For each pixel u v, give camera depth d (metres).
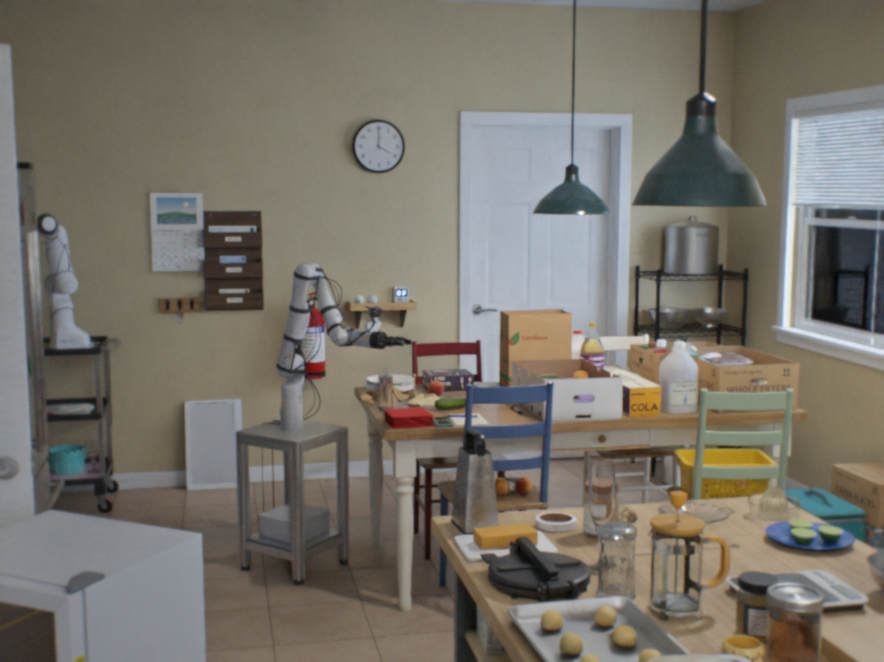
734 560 2.280
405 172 6.220
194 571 2.621
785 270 5.982
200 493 6.028
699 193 2.018
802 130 5.802
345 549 4.887
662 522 1.971
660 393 4.439
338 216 6.174
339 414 6.328
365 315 6.282
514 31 6.244
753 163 6.336
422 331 6.366
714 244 6.323
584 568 2.134
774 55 6.065
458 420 4.362
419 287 6.327
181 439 6.155
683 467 4.264
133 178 5.913
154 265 5.985
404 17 6.103
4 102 2.732
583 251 6.640
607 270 6.685
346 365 6.298
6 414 2.830
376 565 4.886
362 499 5.917
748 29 6.351
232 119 5.981
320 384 6.281
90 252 5.918
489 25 6.209
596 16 6.333
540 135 6.484
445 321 6.387
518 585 2.055
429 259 6.317
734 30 6.521
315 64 6.035
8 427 2.836
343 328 4.571
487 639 2.438
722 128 6.589
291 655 3.947
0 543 2.565
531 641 1.814
